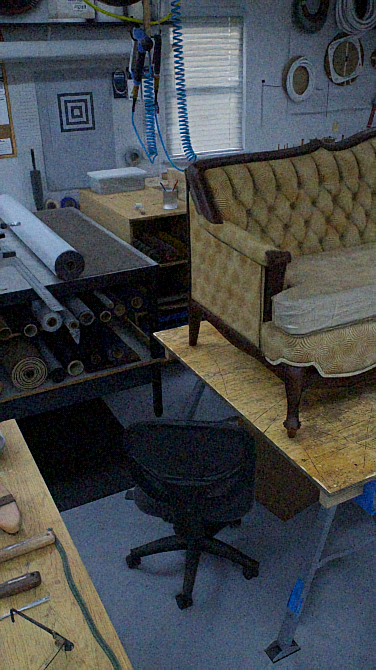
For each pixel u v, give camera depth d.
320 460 1.878
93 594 1.273
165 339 2.664
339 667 2.044
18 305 2.966
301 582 2.043
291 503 2.648
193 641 2.145
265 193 2.301
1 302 2.765
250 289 2.020
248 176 2.278
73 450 3.158
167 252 3.654
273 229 2.309
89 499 2.816
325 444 1.951
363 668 2.039
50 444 3.210
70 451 3.151
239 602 2.289
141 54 2.387
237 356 2.506
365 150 2.498
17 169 4.948
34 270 3.020
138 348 3.383
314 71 5.769
